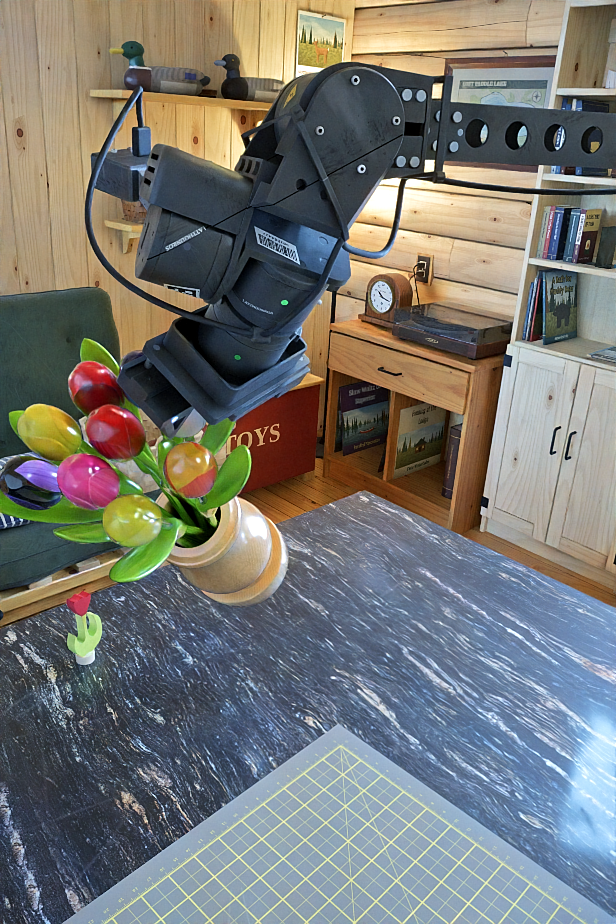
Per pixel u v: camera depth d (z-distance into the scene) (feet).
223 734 2.449
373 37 10.971
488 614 3.158
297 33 10.520
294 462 11.165
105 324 8.711
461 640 2.982
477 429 9.624
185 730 2.456
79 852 2.026
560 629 3.088
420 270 11.260
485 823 2.185
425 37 10.356
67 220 9.193
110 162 1.641
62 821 2.112
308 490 11.182
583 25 8.131
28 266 9.054
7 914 1.857
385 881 1.986
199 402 1.597
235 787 2.255
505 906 1.940
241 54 10.063
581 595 3.332
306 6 10.505
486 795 2.280
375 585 3.314
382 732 2.497
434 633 3.015
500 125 1.502
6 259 8.853
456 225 10.669
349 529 3.772
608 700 2.705
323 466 11.567
